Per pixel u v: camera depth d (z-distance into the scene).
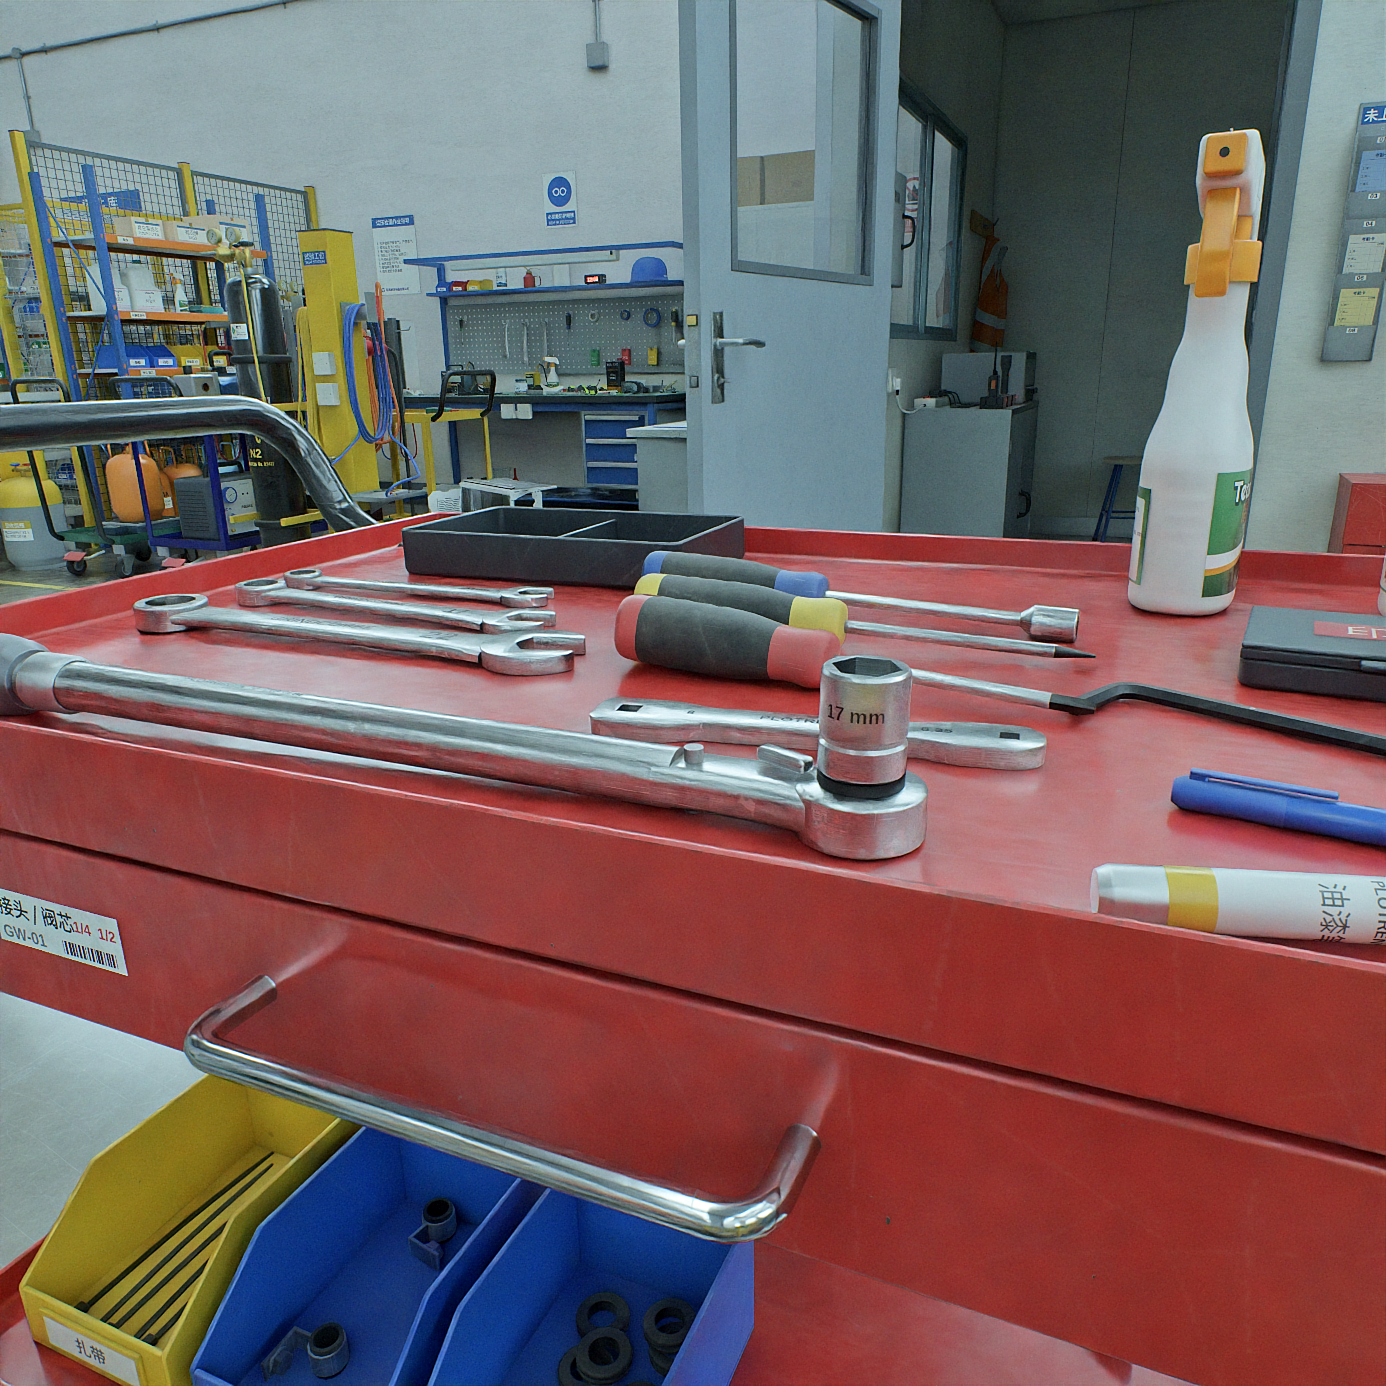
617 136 6.441
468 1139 0.263
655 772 0.310
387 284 7.392
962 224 4.970
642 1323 0.545
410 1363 0.471
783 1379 0.518
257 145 7.503
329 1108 0.280
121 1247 0.588
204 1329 0.516
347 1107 0.277
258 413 0.771
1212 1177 0.224
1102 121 5.338
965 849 0.291
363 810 0.292
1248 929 0.238
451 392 6.920
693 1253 0.544
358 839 0.296
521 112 6.643
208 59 7.461
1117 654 0.476
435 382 7.474
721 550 0.673
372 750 0.349
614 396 6.127
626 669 0.468
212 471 4.763
